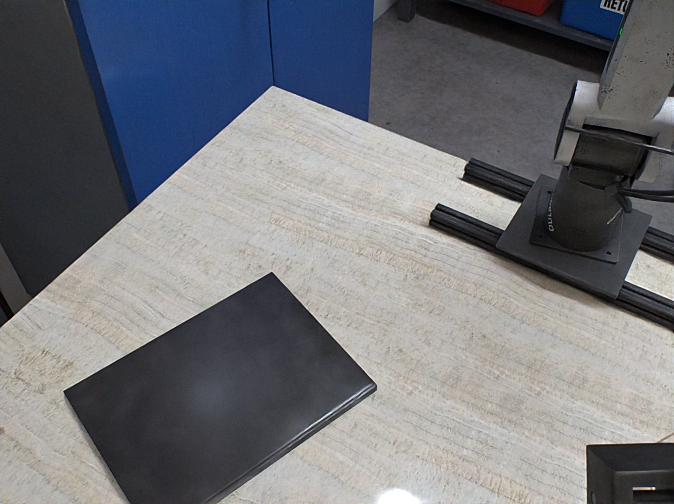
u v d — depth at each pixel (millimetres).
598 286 705
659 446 235
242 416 626
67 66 833
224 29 973
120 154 905
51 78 871
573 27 2142
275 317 696
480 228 767
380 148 877
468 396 653
